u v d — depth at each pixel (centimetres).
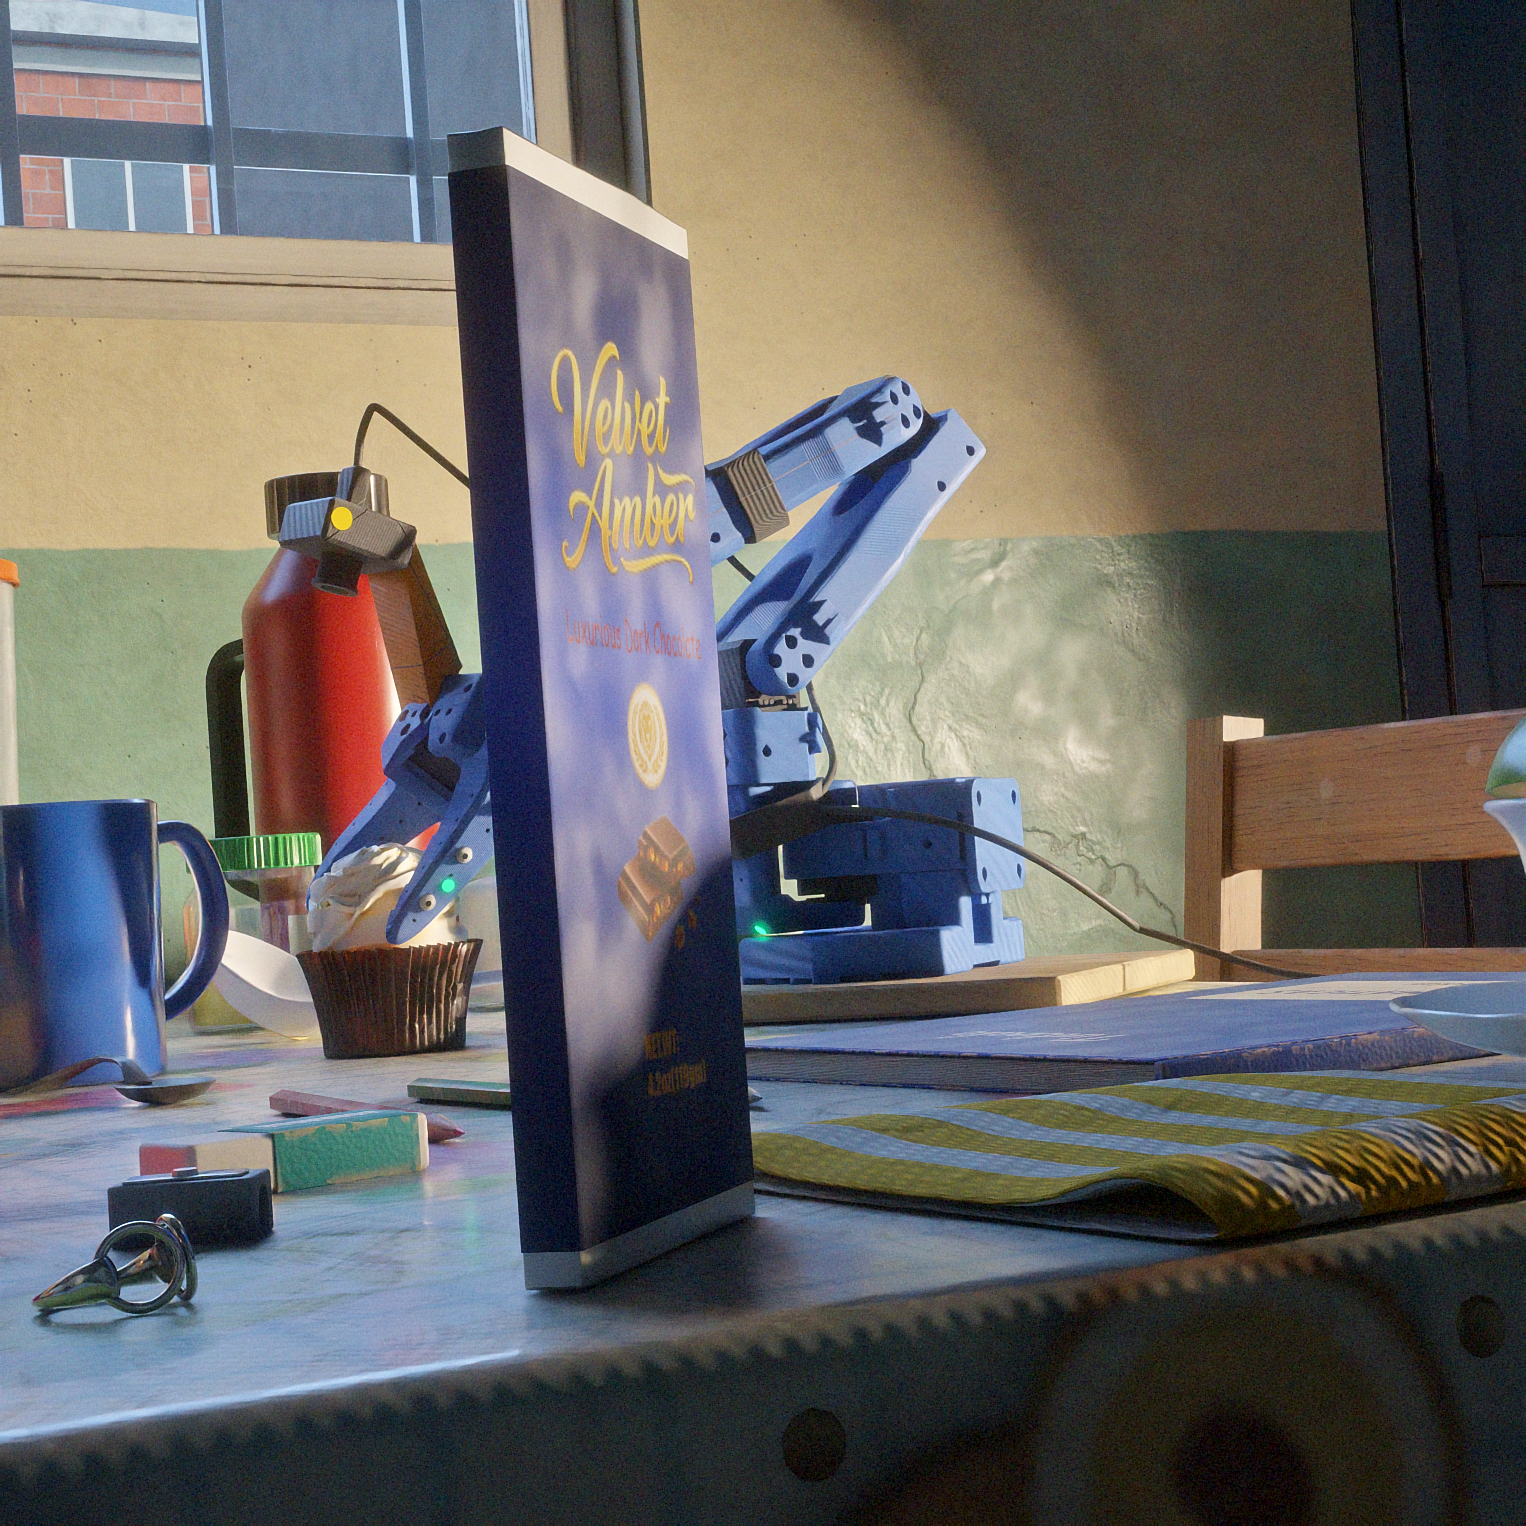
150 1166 57.4
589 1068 41.8
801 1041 77.8
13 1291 45.8
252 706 143.8
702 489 48.7
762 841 105.1
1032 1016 81.5
